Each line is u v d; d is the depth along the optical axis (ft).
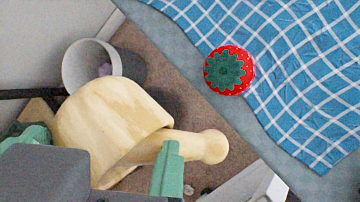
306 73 1.291
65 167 0.369
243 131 1.409
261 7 1.348
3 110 4.645
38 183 0.335
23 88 4.591
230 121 1.435
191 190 4.572
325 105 1.268
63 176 0.352
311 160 1.295
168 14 1.509
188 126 4.644
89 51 4.470
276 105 1.345
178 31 1.510
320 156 1.284
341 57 1.236
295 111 1.315
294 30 1.292
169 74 4.726
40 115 4.644
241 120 1.410
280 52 1.325
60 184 0.338
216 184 4.515
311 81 1.284
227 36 1.413
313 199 1.305
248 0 1.369
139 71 4.630
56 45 4.387
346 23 1.223
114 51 4.078
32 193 0.319
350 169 1.245
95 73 4.758
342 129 1.248
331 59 1.251
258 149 1.389
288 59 1.316
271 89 1.350
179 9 1.488
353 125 1.230
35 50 4.164
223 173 4.466
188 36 1.481
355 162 1.237
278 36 1.325
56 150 0.404
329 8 1.244
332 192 1.275
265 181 1.911
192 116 4.612
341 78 1.237
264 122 1.366
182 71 1.516
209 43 1.447
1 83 4.180
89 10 4.318
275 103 1.346
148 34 1.576
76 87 4.352
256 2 1.356
